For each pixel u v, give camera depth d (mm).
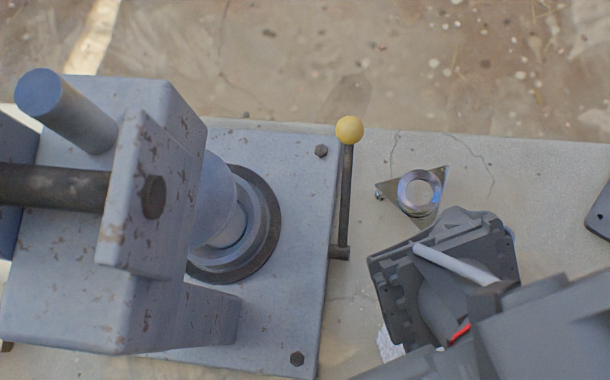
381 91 1531
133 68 1651
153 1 1697
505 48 1512
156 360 599
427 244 399
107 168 329
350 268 595
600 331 218
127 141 276
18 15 1752
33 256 322
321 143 609
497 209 589
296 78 1574
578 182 584
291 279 584
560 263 568
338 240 564
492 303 244
